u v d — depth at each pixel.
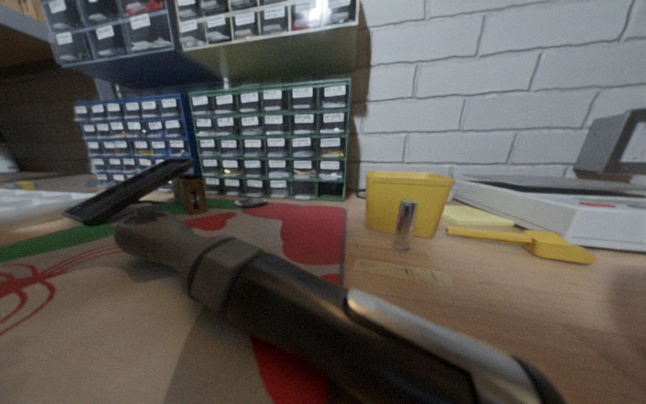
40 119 0.682
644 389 0.068
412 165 0.433
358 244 0.179
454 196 0.368
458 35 0.351
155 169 0.328
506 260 0.153
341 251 0.162
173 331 0.087
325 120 0.313
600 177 0.360
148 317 0.094
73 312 0.097
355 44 0.316
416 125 0.408
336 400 0.062
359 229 0.217
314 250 0.163
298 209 0.291
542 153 0.371
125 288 0.115
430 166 0.424
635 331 0.091
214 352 0.078
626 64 0.312
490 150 0.390
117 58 0.376
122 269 0.134
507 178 0.285
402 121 0.412
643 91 0.316
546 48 0.329
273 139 0.341
